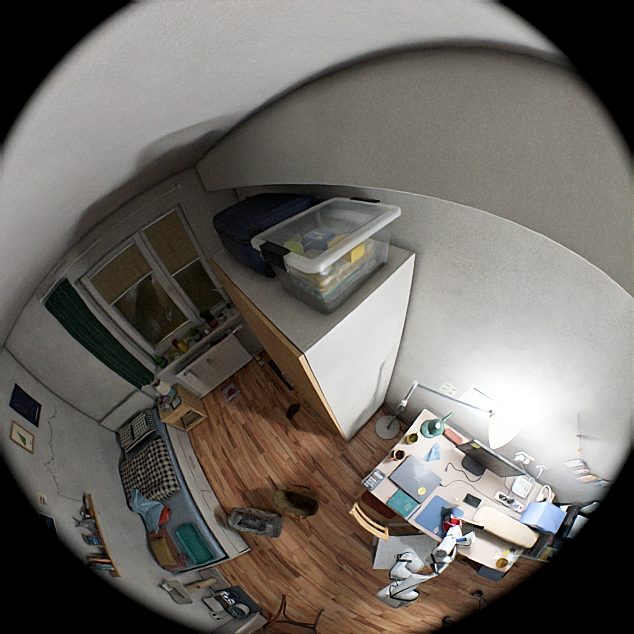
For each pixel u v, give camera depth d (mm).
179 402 1846
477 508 563
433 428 879
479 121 152
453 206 483
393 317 809
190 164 1151
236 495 1439
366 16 61
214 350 2157
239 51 109
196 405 2140
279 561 837
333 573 696
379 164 342
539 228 170
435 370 988
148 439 1531
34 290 566
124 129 155
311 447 1799
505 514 407
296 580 642
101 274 1161
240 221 656
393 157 309
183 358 2034
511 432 495
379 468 1023
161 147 382
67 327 818
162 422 1749
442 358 894
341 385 757
